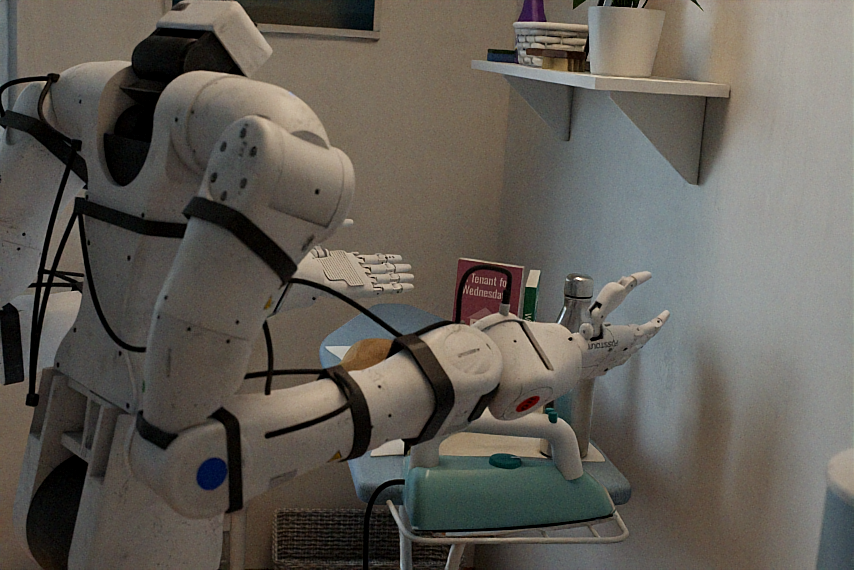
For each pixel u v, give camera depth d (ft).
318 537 10.467
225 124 3.598
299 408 3.689
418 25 9.924
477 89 10.104
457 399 3.956
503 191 10.258
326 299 10.261
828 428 4.687
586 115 7.965
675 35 6.425
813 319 4.833
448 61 10.021
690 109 5.966
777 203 5.179
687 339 6.126
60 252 4.290
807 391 4.863
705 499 5.837
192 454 3.423
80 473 4.242
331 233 3.597
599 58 5.923
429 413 3.940
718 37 5.860
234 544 8.716
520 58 7.596
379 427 3.837
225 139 3.541
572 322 5.587
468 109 10.126
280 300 5.550
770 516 5.151
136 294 4.019
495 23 10.018
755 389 5.333
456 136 10.156
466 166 10.220
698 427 5.950
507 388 4.110
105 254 4.124
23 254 4.578
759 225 5.346
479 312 7.297
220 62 4.034
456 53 10.018
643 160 6.854
